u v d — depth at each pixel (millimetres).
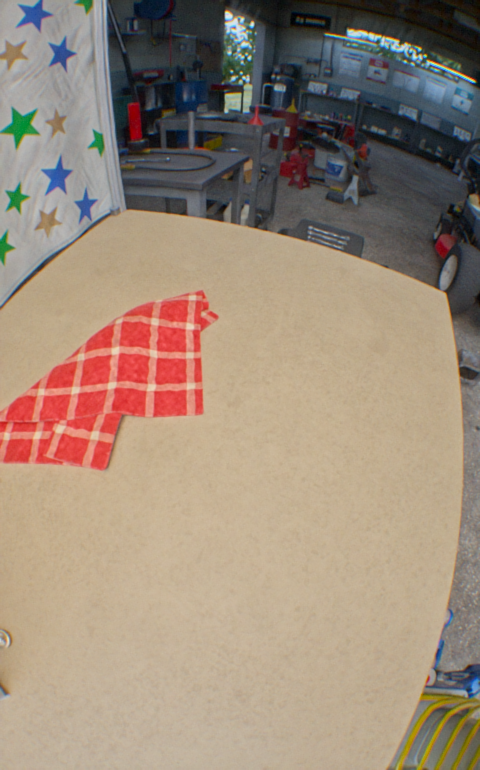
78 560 264
